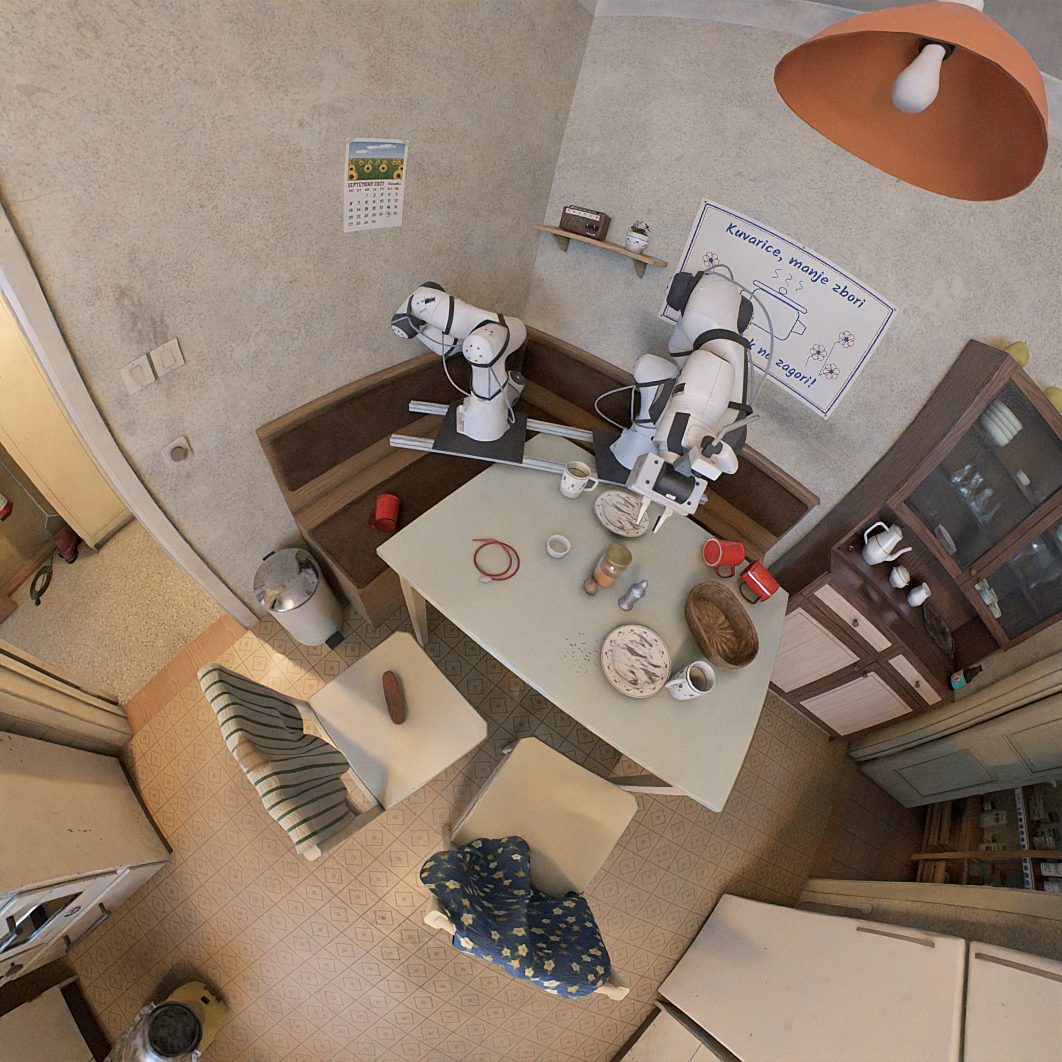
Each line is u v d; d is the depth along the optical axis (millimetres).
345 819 531
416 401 1251
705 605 947
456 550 928
